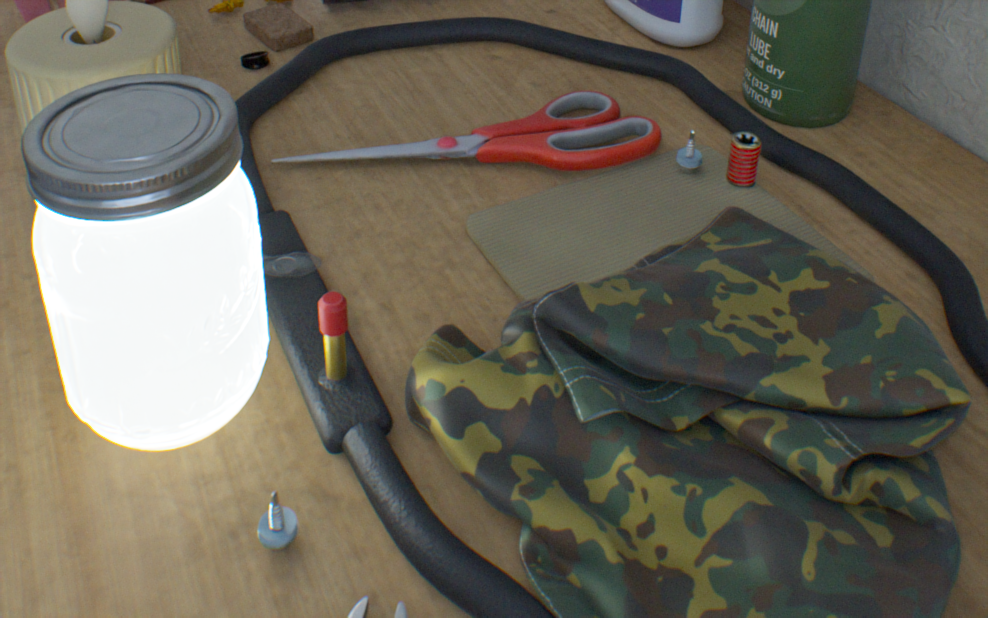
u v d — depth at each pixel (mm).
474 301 483
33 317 467
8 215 531
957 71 611
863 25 605
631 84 665
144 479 393
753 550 353
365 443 392
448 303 482
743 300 443
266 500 386
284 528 365
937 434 377
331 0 736
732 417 404
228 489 390
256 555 366
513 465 384
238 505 384
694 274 459
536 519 362
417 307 479
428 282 494
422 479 396
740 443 407
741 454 400
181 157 350
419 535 357
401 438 413
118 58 472
